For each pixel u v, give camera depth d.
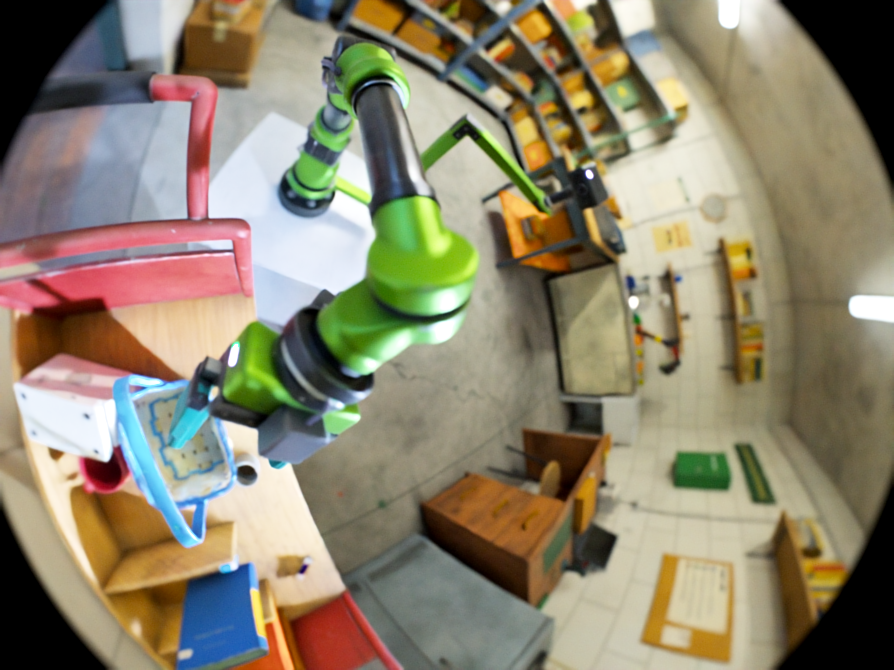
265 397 0.112
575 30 1.188
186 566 0.166
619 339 2.037
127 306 0.226
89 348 0.171
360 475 1.057
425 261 0.117
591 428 2.695
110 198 0.387
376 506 1.079
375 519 1.060
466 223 1.817
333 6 0.980
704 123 1.224
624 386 2.033
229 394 0.099
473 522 1.003
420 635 0.537
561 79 1.820
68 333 0.140
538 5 1.117
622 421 2.059
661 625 0.424
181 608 0.154
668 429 2.032
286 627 0.247
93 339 0.178
